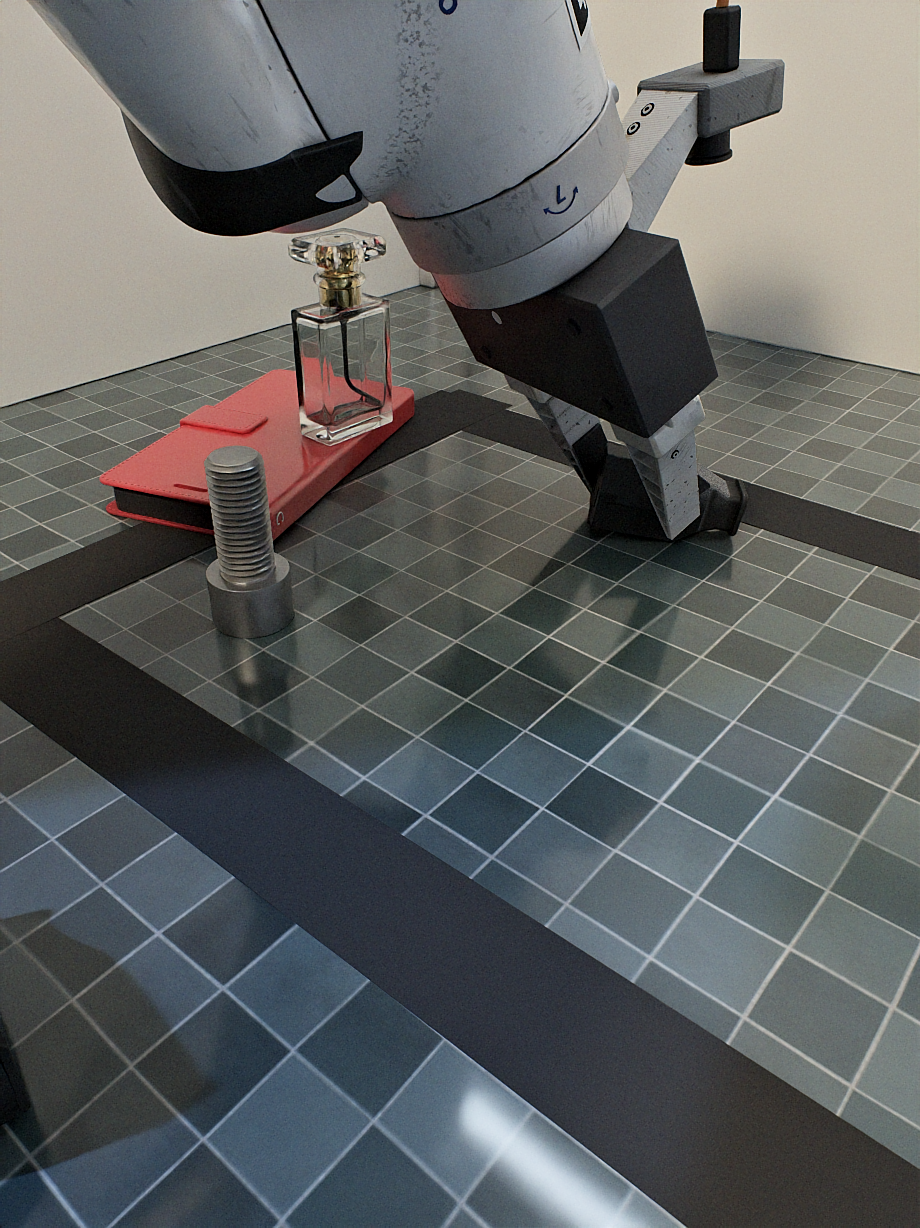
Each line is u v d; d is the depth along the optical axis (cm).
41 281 52.0
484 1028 21.6
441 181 27.5
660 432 33.1
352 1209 18.5
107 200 53.2
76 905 24.4
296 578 37.9
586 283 29.5
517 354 35.8
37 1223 18.3
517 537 40.8
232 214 26.7
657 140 32.0
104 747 29.4
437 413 52.6
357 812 27.1
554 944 23.4
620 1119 19.9
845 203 56.7
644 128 32.7
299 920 24.0
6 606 36.0
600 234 29.7
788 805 27.5
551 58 25.8
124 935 23.7
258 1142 19.5
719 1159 19.3
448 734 30.0
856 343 59.5
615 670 32.9
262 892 24.7
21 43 47.2
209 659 33.3
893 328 57.8
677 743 29.7
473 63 25.2
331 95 25.2
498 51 25.1
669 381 31.3
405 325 66.4
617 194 29.9
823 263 58.8
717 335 64.6
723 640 34.4
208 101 22.9
